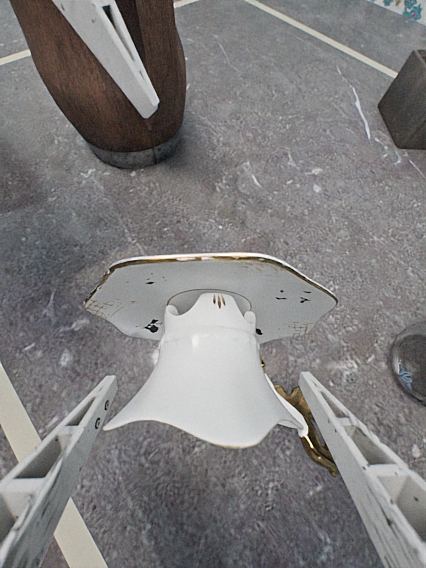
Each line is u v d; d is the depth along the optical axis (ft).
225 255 0.212
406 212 0.781
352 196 0.800
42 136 0.856
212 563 0.427
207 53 1.134
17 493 0.179
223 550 0.434
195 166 0.826
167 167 0.819
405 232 0.748
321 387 0.296
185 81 0.686
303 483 0.479
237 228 0.727
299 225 0.741
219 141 0.884
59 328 0.584
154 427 0.508
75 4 0.204
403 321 0.628
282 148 0.882
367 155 0.887
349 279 0.672
